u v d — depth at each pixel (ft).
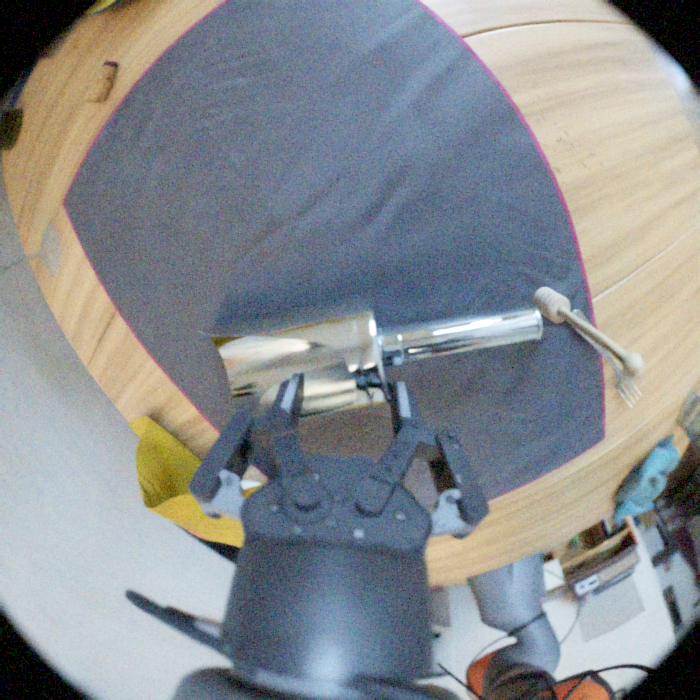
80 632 0.543
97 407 1.852
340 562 0.215
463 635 3.817
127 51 0.283
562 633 2.494
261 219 0.582
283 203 0.562
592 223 0.491
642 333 0.597
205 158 0.509
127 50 0.280
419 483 0.949
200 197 0.558
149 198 0.554
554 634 0.996
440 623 3.442
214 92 0.420
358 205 0.556
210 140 0.487
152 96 0.400
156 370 0.823
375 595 0.192
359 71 0.398
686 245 0.416
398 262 0.608
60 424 1.424
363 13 0.302
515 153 0.452
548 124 0.396
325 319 0.499
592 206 0.470
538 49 0.281
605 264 0.532
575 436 0.807
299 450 0.413
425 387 0.753
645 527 5.207
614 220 0.470
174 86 0.395
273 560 0.220
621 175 0.402
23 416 1.093
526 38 0.271
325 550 0.225
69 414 1.546
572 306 0.600
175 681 0.808
